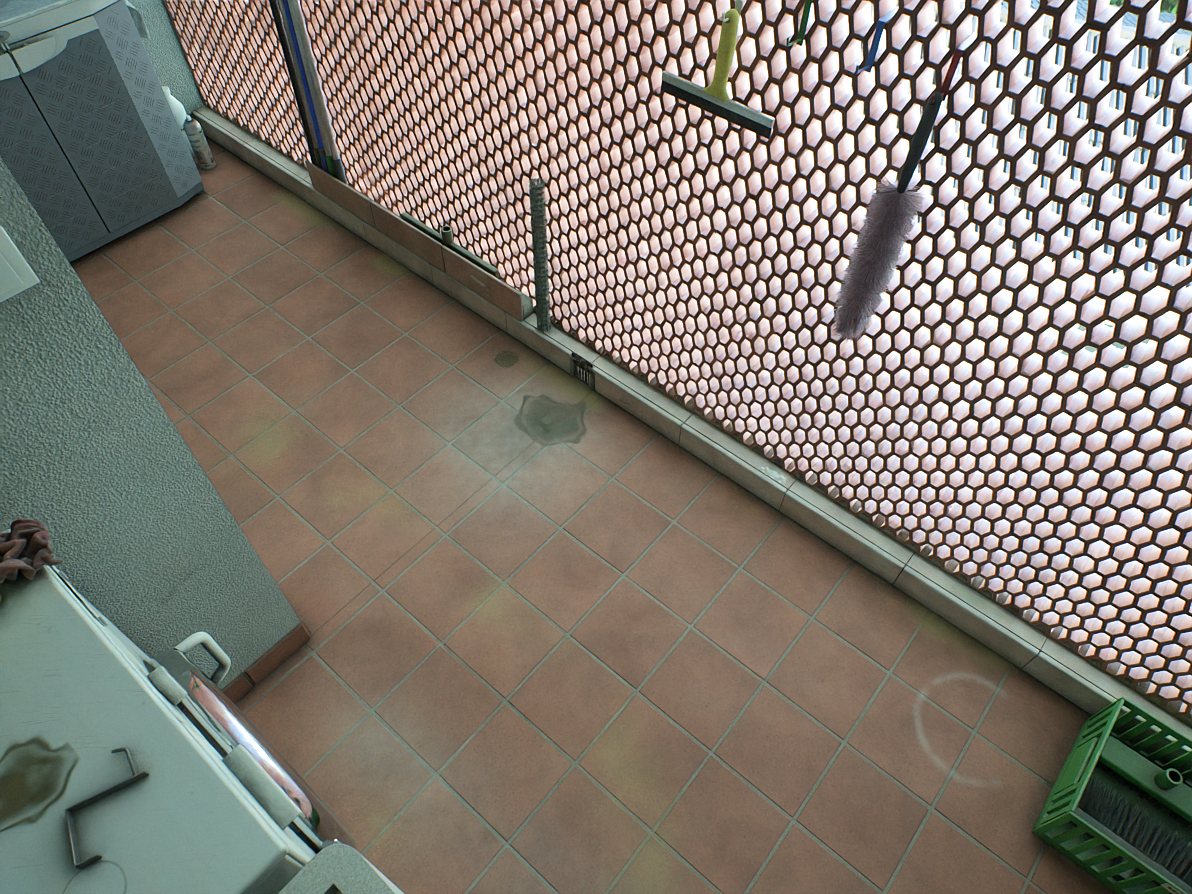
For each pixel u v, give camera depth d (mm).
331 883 807
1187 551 1479
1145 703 1728
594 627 1904
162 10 2781
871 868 1604
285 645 1803
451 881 1575
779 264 1690
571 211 2012
